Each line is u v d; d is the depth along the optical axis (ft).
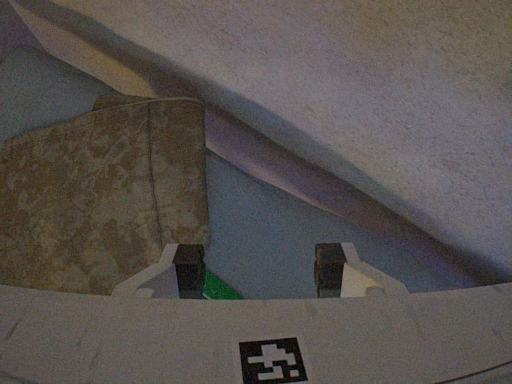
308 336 0.300
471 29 0.464
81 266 1.077
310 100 0.955
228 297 1.060
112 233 1.095
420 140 0.800
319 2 0.620
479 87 0.551
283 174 1.664
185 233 1.062
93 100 1.238
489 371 0.245
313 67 0.816
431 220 1.117
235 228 1.116
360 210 1.452
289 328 0.310
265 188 1.159
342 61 0.734
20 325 0.292
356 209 1.471
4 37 2.051
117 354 0.276
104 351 0.278
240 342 0.294
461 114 0.638
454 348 0.275
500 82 0.508
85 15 1.361
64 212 1.119
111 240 1.091
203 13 0.877
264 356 0.280
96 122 1.195
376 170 1.069
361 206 1.407
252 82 1.063
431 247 1.311
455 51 0.522
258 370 0.267
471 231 1.000
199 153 1.130
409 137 0.818
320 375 0.262
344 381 0.256
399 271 1.056
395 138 0.860
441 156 0.797
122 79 1.913
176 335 0.300
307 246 1.094
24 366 0.248
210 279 1.074
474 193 0.829
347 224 1.132
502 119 0.571
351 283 0.449
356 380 0.256
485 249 1.033
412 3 0.497
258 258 1.093
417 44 0.565
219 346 0.290
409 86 0.671
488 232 0.937
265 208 1.123
